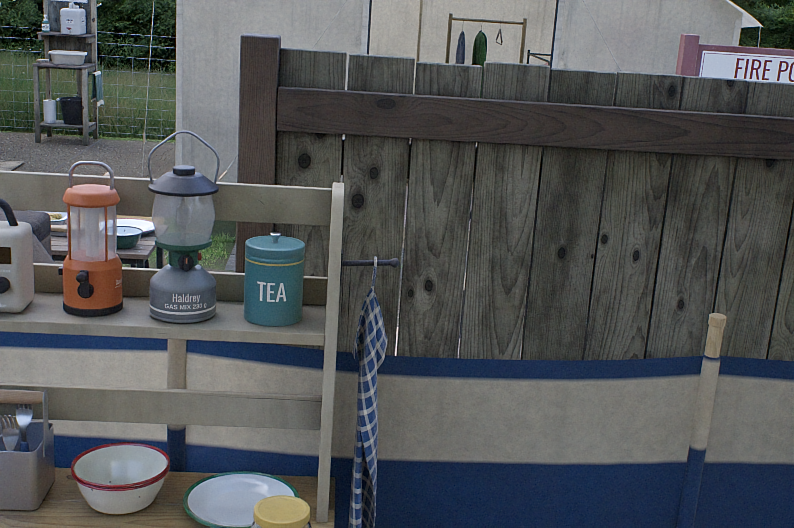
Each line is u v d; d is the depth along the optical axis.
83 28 10.106
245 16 6.525
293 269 1.655
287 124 1.873
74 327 1.622
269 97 1.860
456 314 2.015
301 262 1.671
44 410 1.714
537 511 1.958
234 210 1.735
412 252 1.976
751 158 1.957
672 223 1.986
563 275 2.003
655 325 2.042
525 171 1.942
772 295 2.036
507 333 2.031
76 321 1.629
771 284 2.030
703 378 1.914
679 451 1.961
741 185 1.971
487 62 1.883
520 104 1.885
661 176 1.959
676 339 2.053
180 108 6.665
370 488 1.823
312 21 6.551
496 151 1.929
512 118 1.891
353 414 1.881
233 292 1.777
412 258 1.979
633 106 1.919
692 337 2.053
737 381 1.936
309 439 1.894
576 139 1.908
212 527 1.696
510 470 1.933
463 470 1.926
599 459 1.940
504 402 1.895
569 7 6.616
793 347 2.070
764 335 2.059
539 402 1.899
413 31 10.320
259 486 1.821
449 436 1.906
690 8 6.653
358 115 1.875
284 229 1.950
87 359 1.869
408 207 1.951
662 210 1.977
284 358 1.852
